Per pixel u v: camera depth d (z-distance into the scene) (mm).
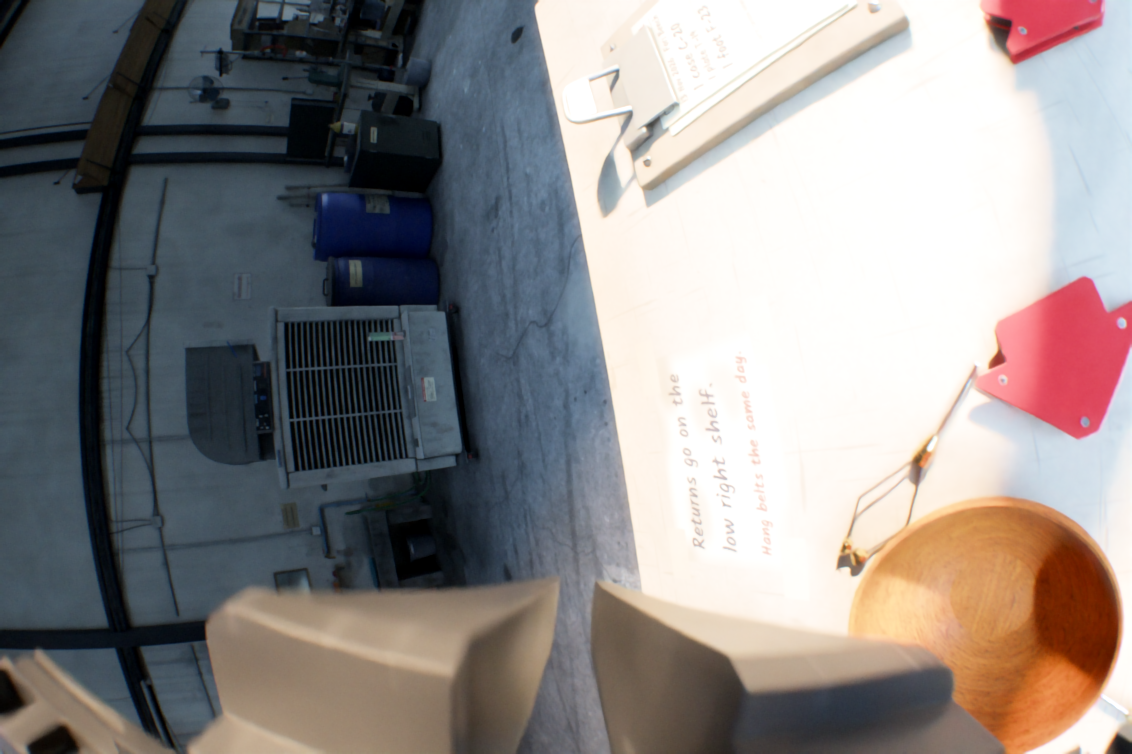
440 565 3938
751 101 224
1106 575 70
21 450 2276
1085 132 90
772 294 242
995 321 141
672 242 304
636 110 288
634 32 290
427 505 3959
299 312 2532
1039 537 111
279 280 4053
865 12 154
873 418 195
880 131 175
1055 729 69
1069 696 74
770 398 248
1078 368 103
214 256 3702
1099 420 95
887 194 178
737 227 258
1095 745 65
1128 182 78
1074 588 93
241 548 3377
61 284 2719
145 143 3327
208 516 3273
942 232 158
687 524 305
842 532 209
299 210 4271
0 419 2170
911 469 178
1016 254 129
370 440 2662
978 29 117
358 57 4694
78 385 2745
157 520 2958
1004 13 97
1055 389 112
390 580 3583
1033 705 89
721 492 280
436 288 3375
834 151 198
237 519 3420
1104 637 69
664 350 318
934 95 146
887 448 189
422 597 55
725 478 277
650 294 326
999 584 129
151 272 3276
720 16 226
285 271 4101
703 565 293
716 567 283
